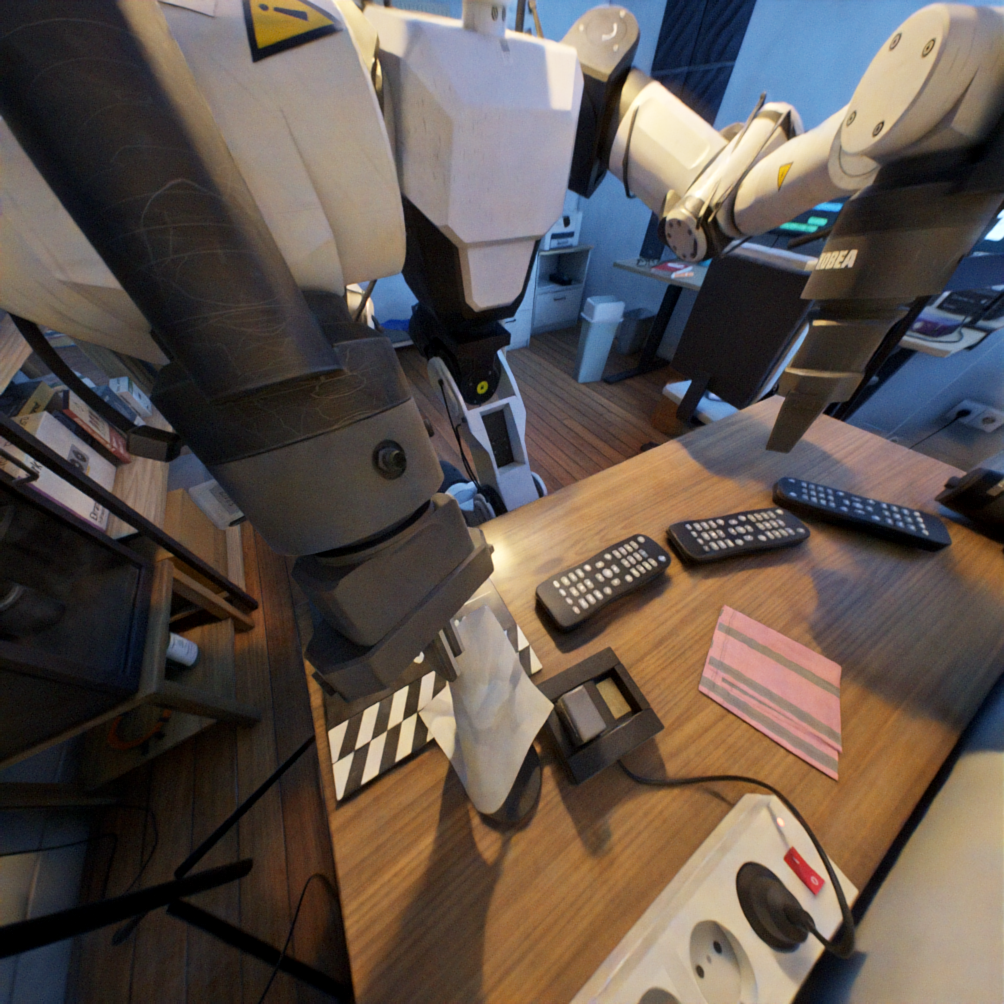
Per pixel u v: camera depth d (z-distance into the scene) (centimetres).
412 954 24.0
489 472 77.0
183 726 89.8
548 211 48.9
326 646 15.9
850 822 29.0
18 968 65.5
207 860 82.2
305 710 102.1
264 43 8.5
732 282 109.0
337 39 9.1
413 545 15.9
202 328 7.1
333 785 29.7
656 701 34.3
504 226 46.9
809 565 46.1
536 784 29.1
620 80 47.2
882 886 27.6
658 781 29.9
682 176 45.2
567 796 29.3
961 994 19.3
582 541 48.0
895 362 151.9
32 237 8.0
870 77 24.1
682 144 44.5
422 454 14.0
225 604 107.1
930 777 31.3
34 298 9.1
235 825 86.0
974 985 19.2
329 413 10.7
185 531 108.1
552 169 45.2
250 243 7.2
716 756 31.5
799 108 174.2
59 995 69.2
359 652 14.9
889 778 31.1
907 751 32.5
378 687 15.4
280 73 8.7
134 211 6.2
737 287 107.9
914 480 58.3
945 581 45.0
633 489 55.8
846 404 84.9
